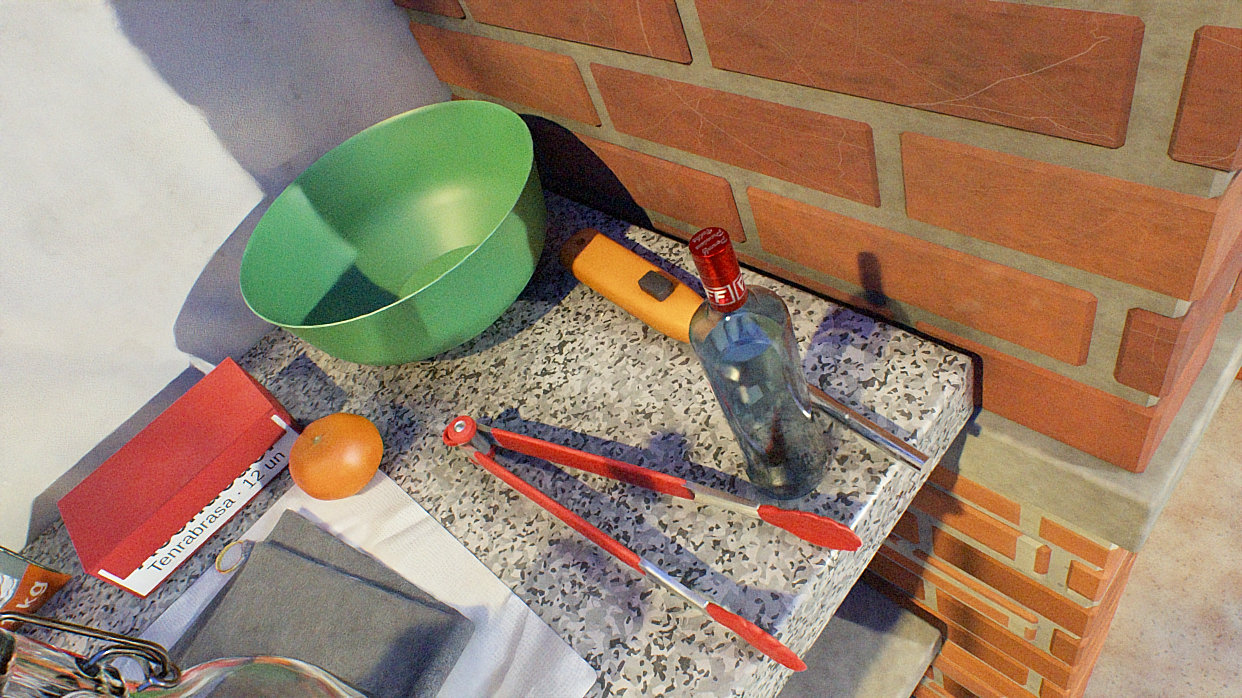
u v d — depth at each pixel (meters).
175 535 0.454
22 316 0.475
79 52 0.447
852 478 0.366
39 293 0.477
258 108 0.528
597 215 0.550
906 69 0.304
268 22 0.513
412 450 0.465
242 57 0.509
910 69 0.302
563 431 0.438
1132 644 1.020
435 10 0.528
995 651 0.720
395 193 0.571
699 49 0.381
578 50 0.454
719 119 0.408
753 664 0.328
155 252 0.515
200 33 0.487
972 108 0.296
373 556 0.423
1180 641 1.005
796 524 0.346
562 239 0.546
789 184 0.413
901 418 0.377
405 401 0.493
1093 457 0.407
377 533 0.433
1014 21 0.260
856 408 0.388
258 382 0.523
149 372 0.541
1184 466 0.424
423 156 0.560
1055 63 0.261
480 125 0.531
